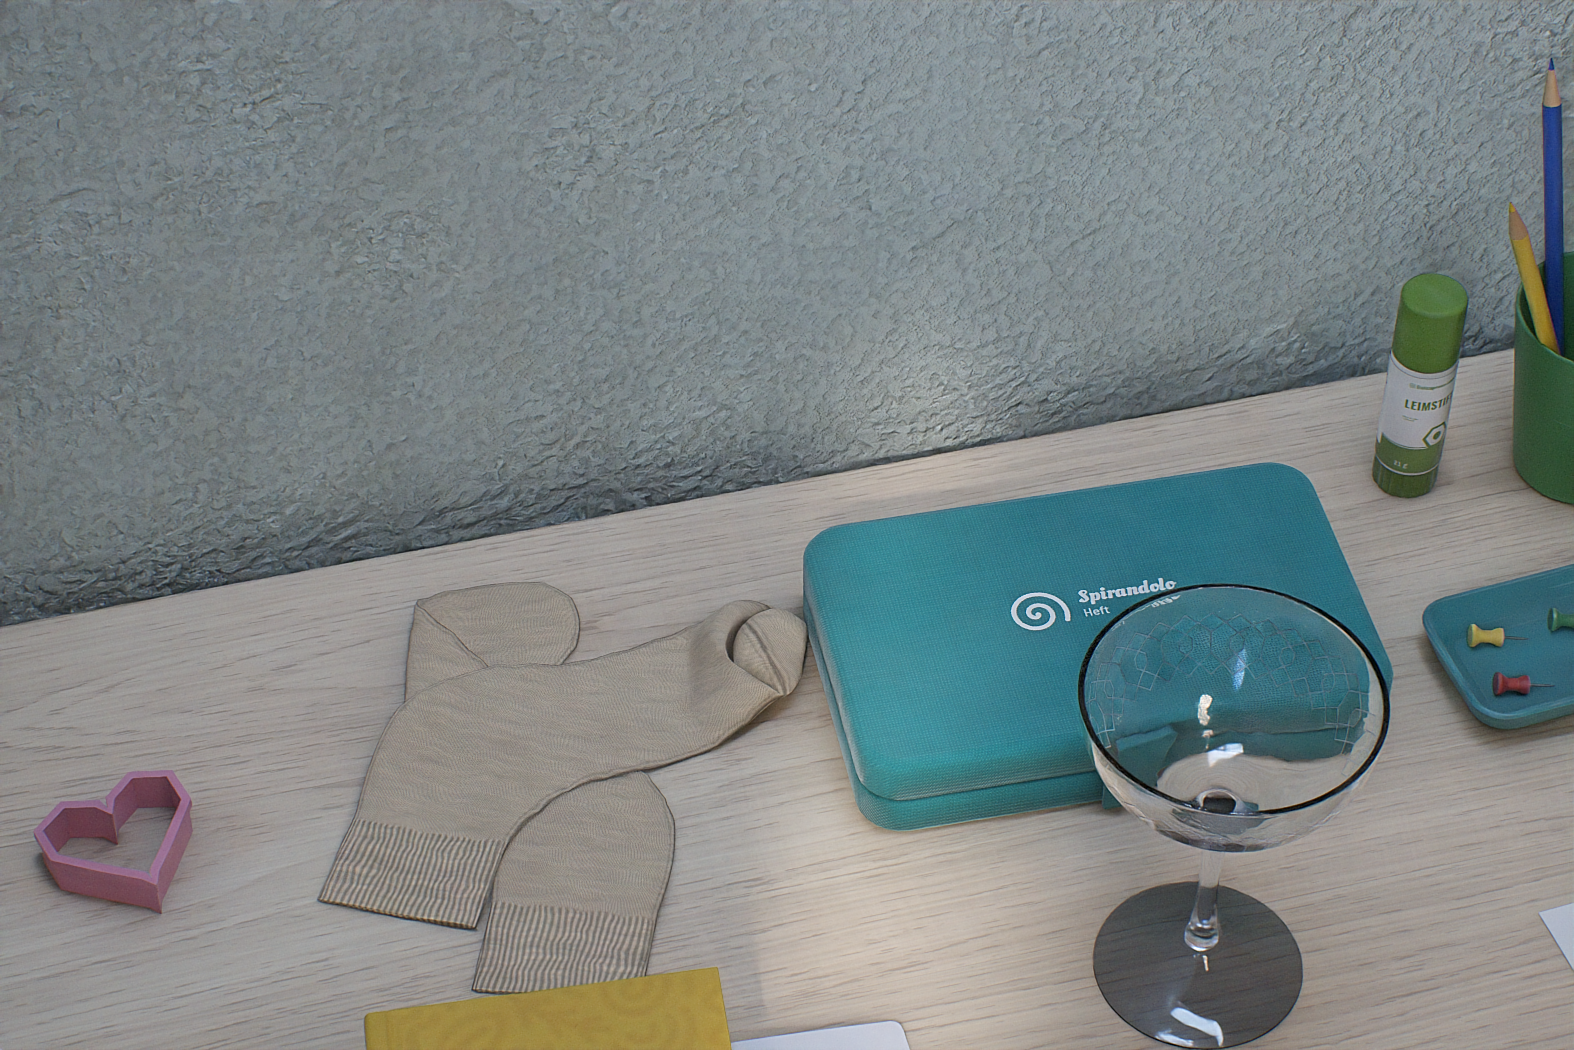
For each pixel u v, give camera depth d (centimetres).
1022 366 142.1
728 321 136.2
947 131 132.3
